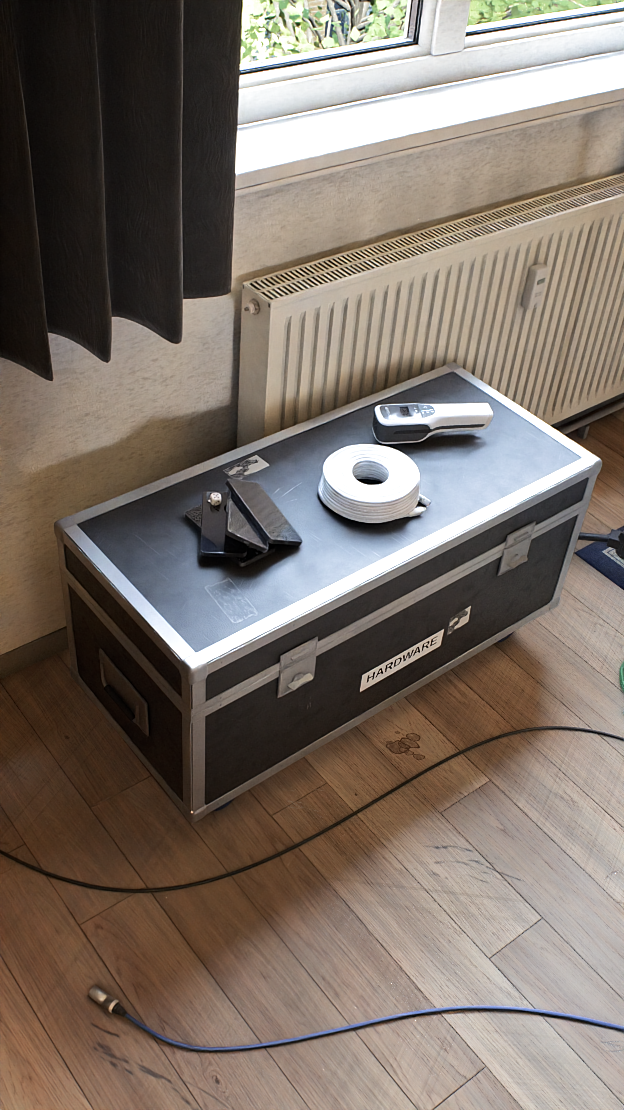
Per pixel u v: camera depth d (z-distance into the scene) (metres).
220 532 1.779
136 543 1.777
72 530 1.786
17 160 1.360
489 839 1.979
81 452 1.975
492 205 2.283
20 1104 1.577
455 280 2.167
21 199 1.393
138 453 2.065
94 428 1.961
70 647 1.994
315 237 2.025
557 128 2.268
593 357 2.669
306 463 1.968
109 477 2.055
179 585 1.711
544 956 1.813
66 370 1.847
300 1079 1.635
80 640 1.939
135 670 1.770
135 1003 1.706
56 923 1.798
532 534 2.025
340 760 2.090
